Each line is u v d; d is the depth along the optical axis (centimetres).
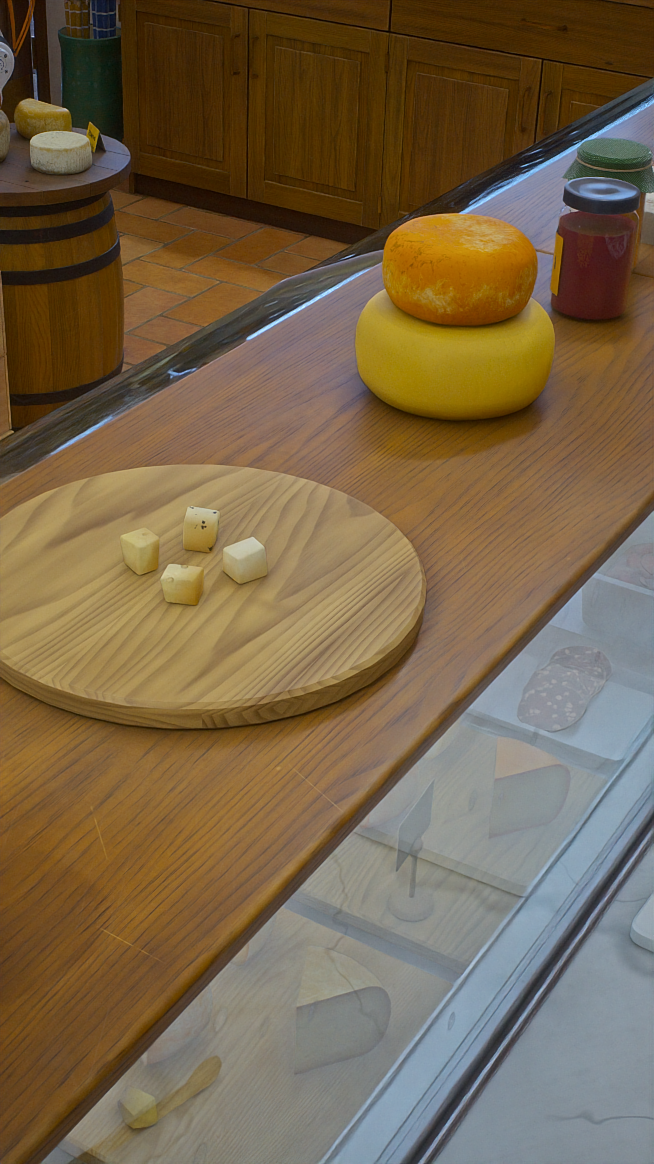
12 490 100.1
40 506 95.3
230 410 110.5
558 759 160.0
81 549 91.3
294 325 123.1
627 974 124.5
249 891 70.6
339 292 128.9
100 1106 120.2
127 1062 63.4
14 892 70.1
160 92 520.8
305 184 508.1
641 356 120.2
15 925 68.5
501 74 458.2
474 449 106.7
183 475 99.0
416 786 147.6
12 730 79.8
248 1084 122.4
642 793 141.9
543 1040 118.7
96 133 368.7
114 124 551.0
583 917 129.4
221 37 500.5
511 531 97.8
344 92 486.5
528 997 121.9
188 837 73.5
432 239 108.3
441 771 154.9
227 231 518.8
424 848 145.5
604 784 154.0
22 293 359.5
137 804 75.3
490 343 107.2
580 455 106.4
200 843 73.2
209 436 107.1
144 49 517.7
